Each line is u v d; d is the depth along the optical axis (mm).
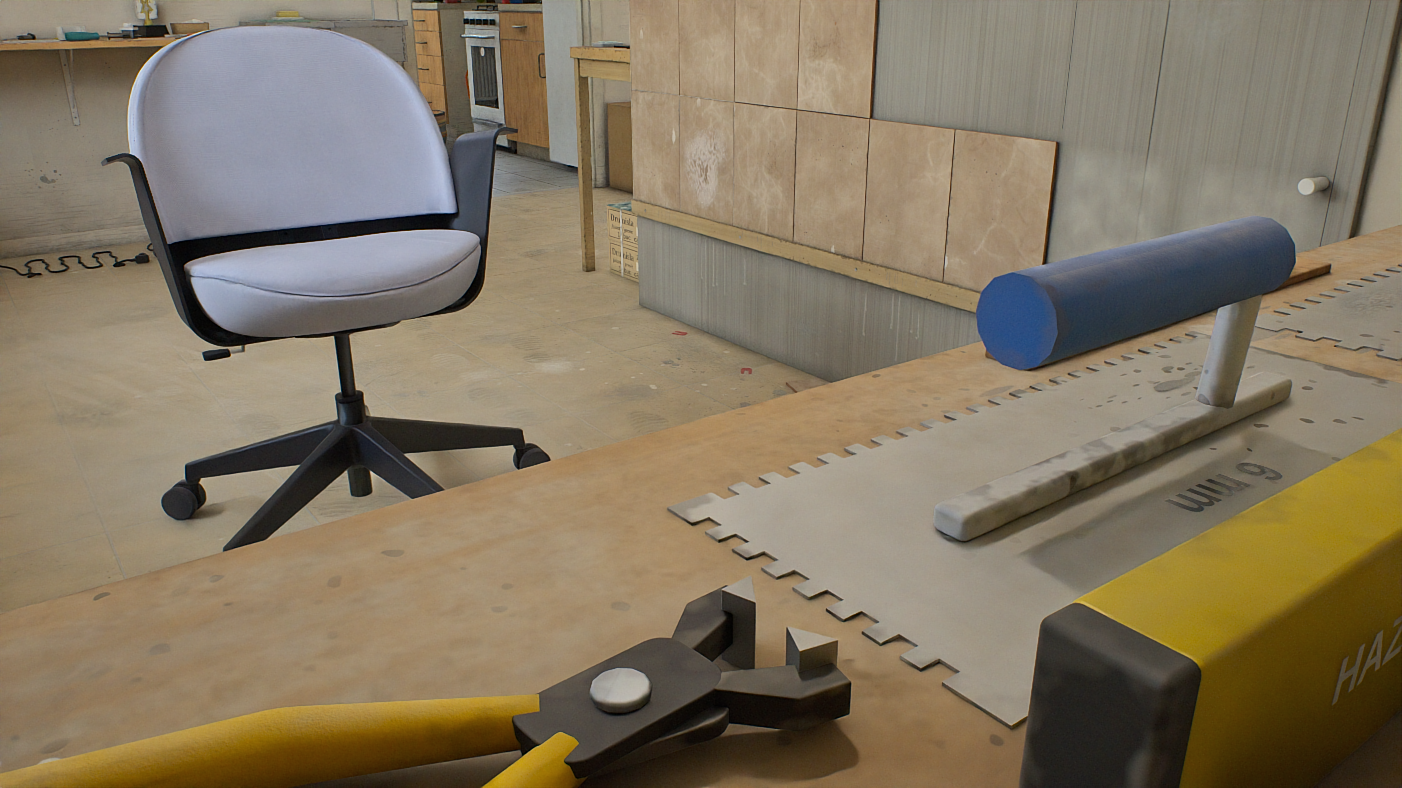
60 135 4016
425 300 1685
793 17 2521
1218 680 151
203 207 1832
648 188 3188
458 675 227
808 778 197
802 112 2565
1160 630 154
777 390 2656
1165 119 1834
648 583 262
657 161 3118
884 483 314
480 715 194
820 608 251
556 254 4067
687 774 198
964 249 2245
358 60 2027
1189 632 154
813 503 302
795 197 2651
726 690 201
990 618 246
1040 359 270
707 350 2960
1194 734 151
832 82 2460
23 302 3444
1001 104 2105
